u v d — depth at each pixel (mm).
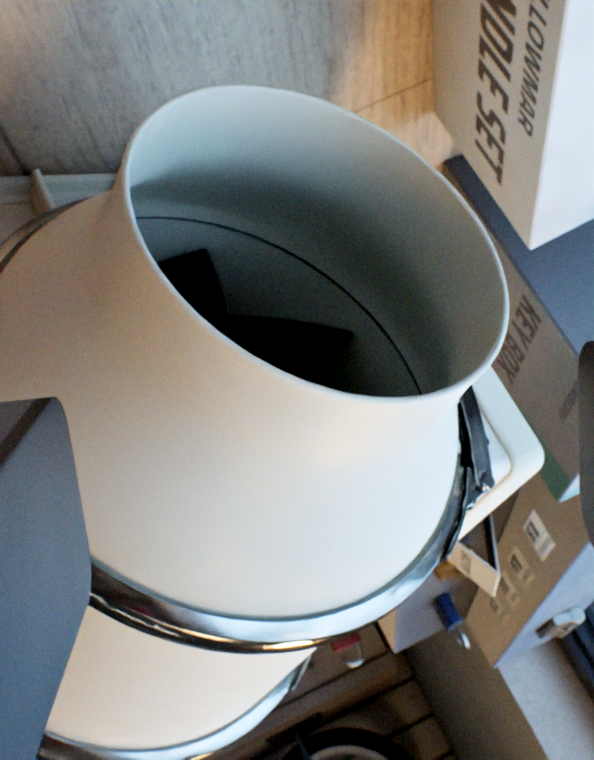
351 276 313
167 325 196
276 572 223
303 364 314
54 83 294
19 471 78
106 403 213
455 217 254
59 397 218
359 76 355
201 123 243
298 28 321
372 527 232
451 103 370
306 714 2166
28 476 81
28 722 74
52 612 84
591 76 283
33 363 223
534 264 405
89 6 276
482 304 244
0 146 306
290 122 255
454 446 264
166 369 203
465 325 250
